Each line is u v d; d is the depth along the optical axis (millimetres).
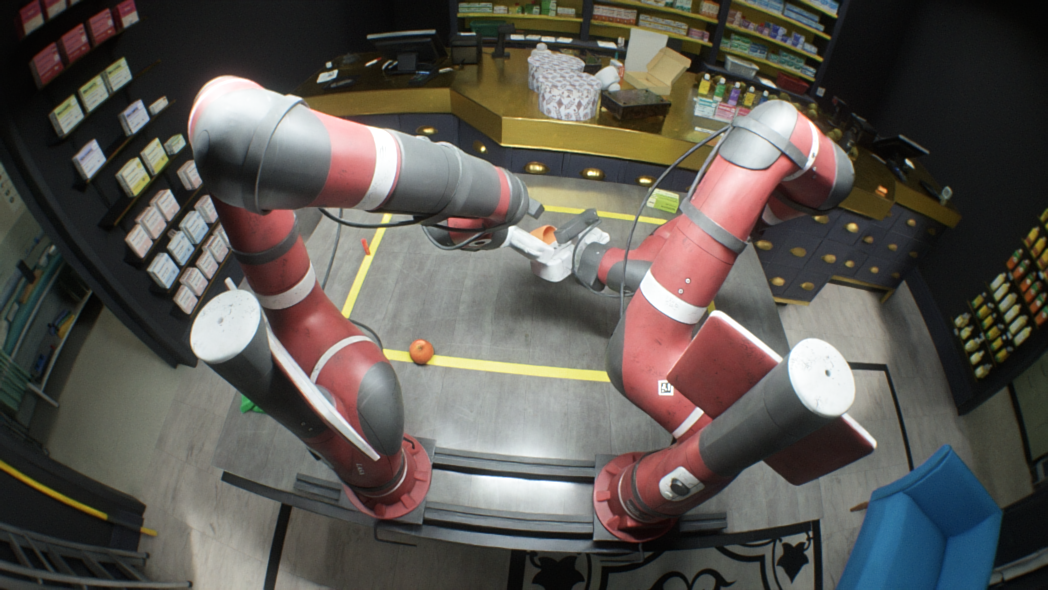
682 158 557
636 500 623
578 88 1280
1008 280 1234
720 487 527
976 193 1513
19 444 552
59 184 766
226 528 1349
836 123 1736
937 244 2066
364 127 329
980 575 487
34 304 1262
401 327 1072
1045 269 822
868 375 1932
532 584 1353
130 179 1077
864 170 1448
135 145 1176
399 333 1060
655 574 1364
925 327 2188
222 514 1387
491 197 493
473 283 1173
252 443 837
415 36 1526
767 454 350
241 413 883
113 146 983
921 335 2136
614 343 598
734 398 411
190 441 1583
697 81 1776
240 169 234
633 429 913
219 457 800
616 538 716
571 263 863
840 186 412
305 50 2400
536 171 1572
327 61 2759
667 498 547
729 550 1401
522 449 881
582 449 882
